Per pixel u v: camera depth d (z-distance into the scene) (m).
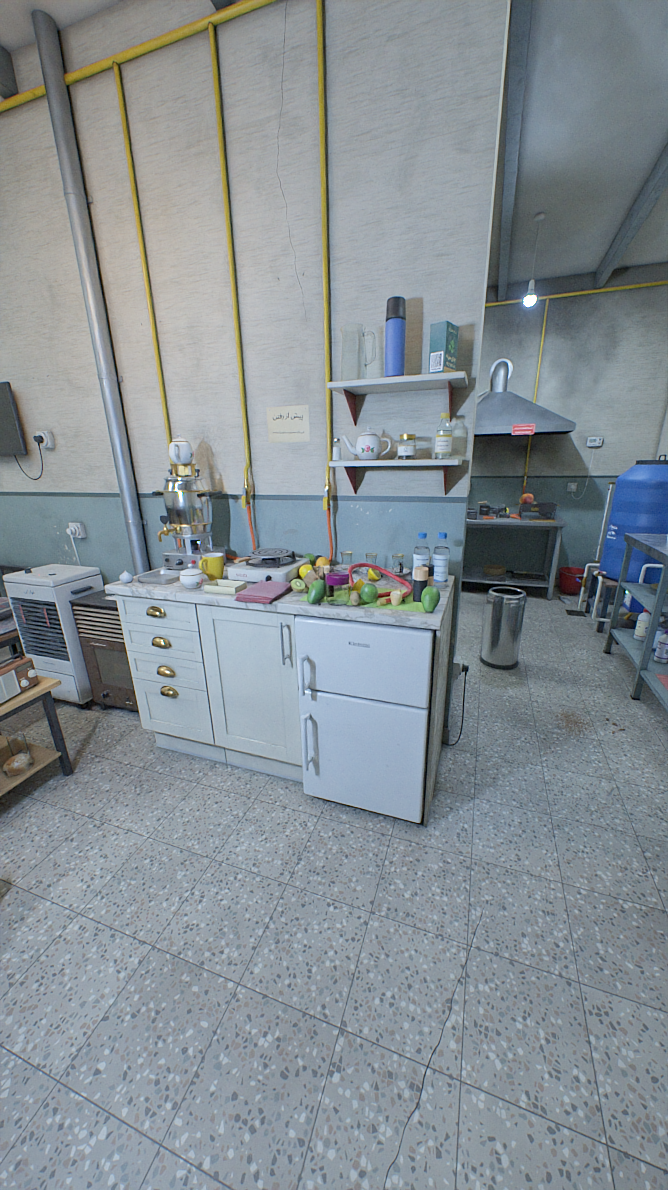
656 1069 0.963
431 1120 0.893
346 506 1.879
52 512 2.484
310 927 1.269
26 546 2.652
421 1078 0.954
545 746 2.066
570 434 4.240
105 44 1.610
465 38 1.283
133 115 1.657
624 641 2.778
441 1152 0.851
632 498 3.136
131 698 2.281
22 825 1.645
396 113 1.393
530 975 1.143
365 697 1.478
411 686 1.401
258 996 1.105
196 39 1.509
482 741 2.109
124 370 2.028
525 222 3.001
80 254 1.823
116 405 2.036
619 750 2.031
